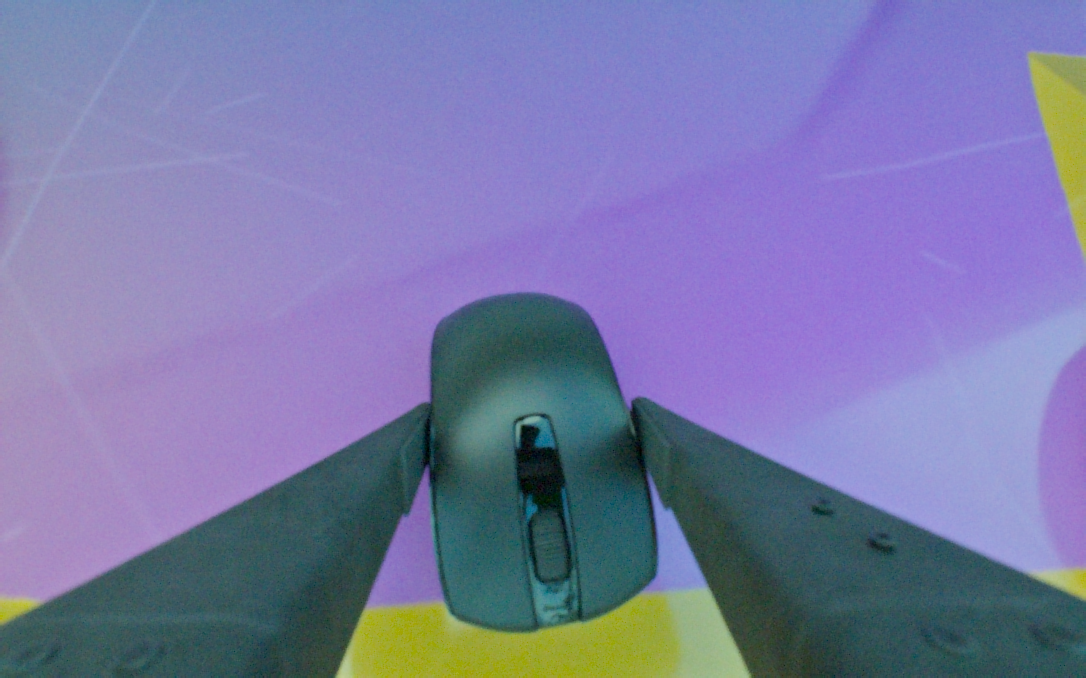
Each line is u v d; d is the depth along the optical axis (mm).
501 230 211
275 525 87
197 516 161
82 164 221
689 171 228
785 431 177
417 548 158
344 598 85
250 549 80
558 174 225
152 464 167
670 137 237
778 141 237
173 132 230
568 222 214
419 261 204
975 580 67
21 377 179
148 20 263
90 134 229
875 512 86
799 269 207
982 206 223
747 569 79
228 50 255
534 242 209
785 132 240
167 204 213
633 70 256
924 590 65
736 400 182
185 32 260
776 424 178
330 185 219
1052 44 273
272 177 220
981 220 220
